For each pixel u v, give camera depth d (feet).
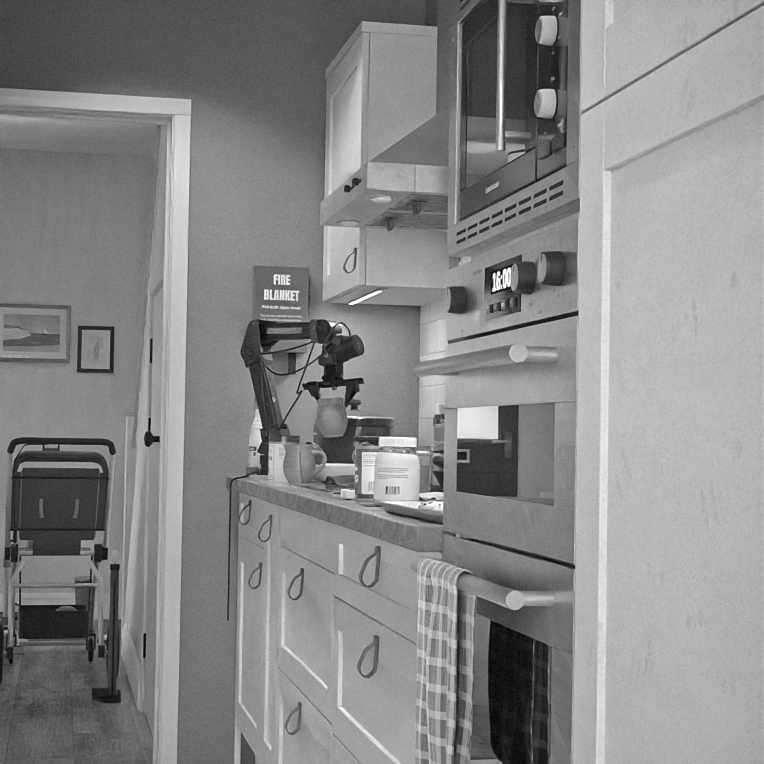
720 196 4.502
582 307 5.579
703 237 4.615
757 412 4.230
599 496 5.362
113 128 26.234
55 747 16.790
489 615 6.670
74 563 28.316
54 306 28.316
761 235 4.232
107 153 28.600
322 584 10.833
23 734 17.479
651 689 4.929
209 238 16.039
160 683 15.790
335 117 15.759
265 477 14.595
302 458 13.449
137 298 28.705
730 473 4.390
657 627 4.893
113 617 19.636
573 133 5.724
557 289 5.864
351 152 14.835
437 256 14.338
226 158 16.102
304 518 11.681
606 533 5.361
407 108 14.324
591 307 5.484
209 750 15.871
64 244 28.462
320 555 10.939
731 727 4.344
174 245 15.924
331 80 15.877
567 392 5.720
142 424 20.807
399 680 8.498
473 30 7.219
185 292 15.924
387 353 16.390
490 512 6.693
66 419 28.369
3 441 28.125
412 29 14.354
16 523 21.417
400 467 9.427
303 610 11.810
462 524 7.148
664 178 4.925
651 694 4.928
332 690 10.345
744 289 4.329
